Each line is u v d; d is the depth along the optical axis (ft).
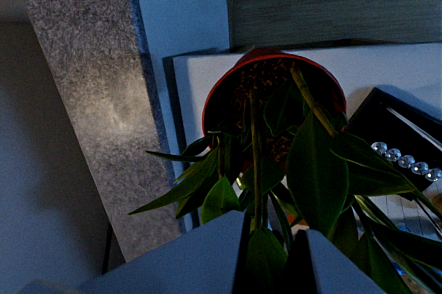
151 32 1.202
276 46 3.326
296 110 0.440
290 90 0.468
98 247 5.675
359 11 2.958
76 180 5.005
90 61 1.131
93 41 1.082
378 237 0.348
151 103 1.171
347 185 0.293
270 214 1.593
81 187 5.139
